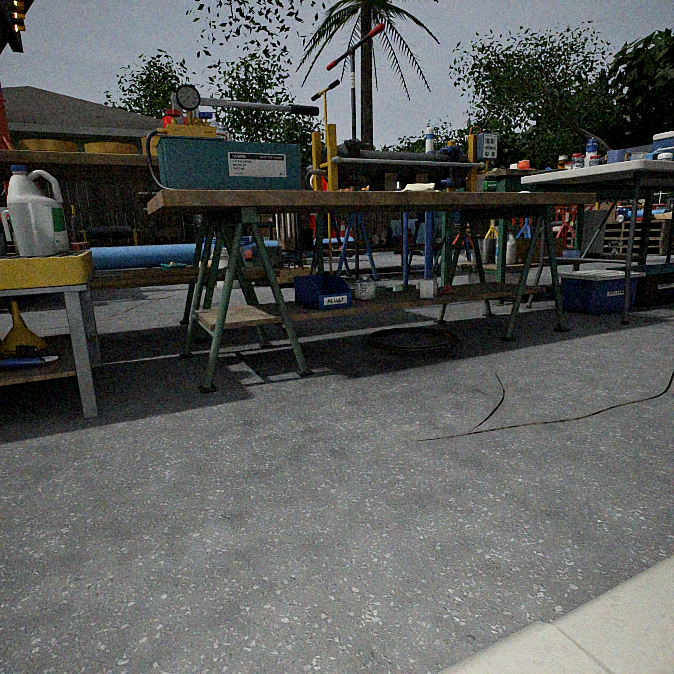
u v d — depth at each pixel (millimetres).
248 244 6789
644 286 2716
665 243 6665
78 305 1247
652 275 2684
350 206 1628
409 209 2043
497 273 2930
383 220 10948
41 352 1501
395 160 1861
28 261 1161
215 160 1520
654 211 7264
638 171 2138
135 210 8660
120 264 6086
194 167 1497
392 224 9183
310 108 1707
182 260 6402
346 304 1809
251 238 6828
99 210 8410
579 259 2509
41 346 1549
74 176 2145
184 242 9137
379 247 4802
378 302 1899
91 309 1778
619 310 2599
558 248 3226
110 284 2048
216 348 1485
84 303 1764
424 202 1665
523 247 3187
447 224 3038
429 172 2029
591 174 2259
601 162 2763
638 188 2189
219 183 1539
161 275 2222
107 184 8386
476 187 2178
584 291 2546
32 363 1319
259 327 2034
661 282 2738
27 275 1166
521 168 2967
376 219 10863
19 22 3893
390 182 1939
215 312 1781
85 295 1760
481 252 3260
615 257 3411
